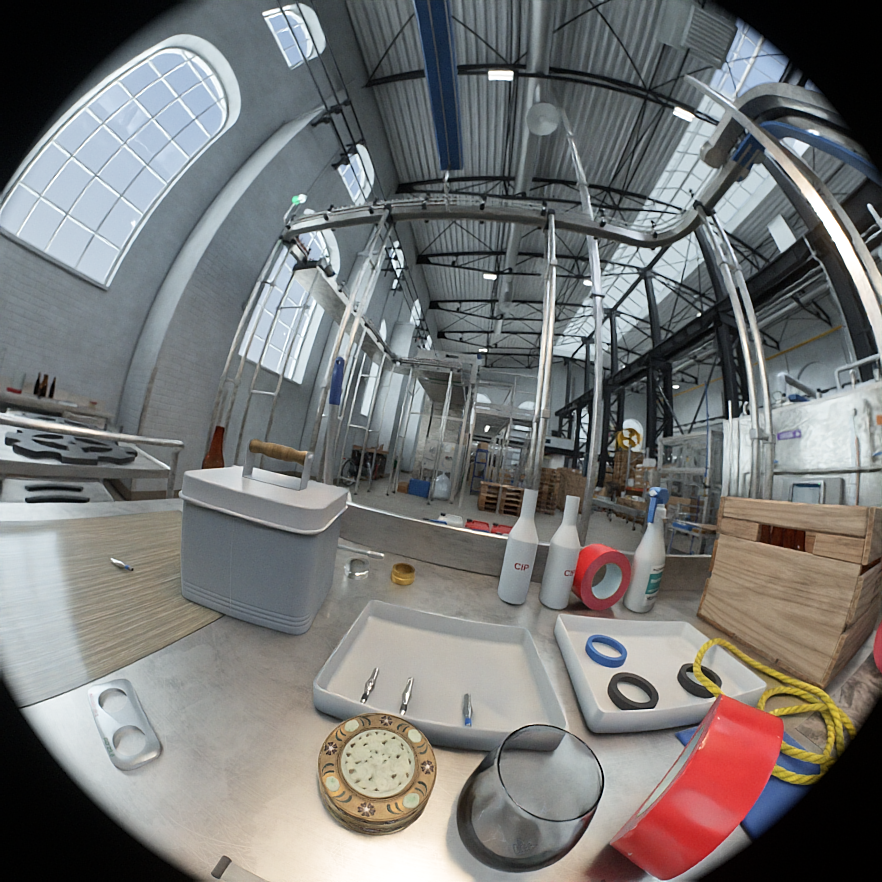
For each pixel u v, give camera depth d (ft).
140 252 4.486
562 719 0.438
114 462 1.348
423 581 1.414
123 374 5.302
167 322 5.262
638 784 0.207
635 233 4.967
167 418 5.849
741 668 0.406
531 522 1.367
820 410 2.614
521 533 1.342
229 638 0.571
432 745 0.413
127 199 3.150
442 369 19.286
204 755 0.173
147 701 0.197
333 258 17.418
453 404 28.233
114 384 4.995
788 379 5.044
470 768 0.347
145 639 0.359
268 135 6.958
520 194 20.762
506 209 5.532
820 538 0.392
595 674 0.684
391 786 0.237
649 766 0.249
